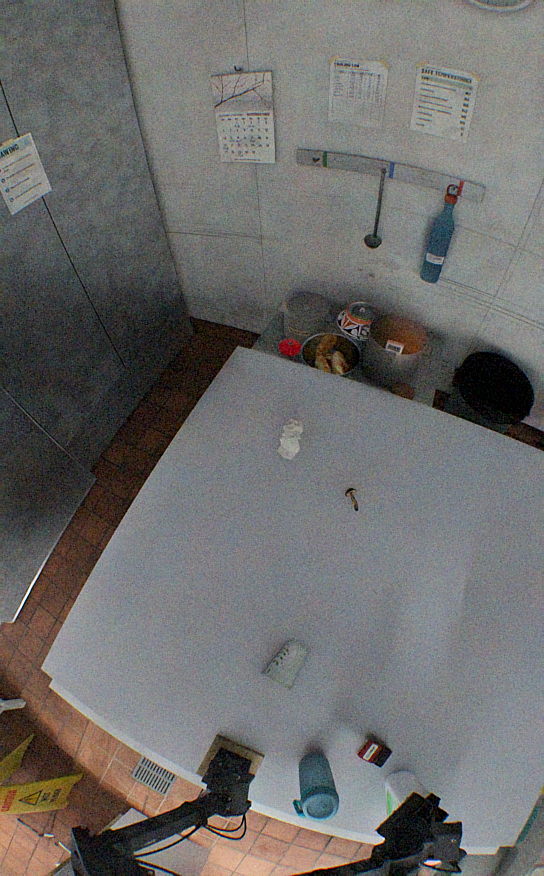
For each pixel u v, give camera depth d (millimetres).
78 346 1533
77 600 820
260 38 733
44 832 763
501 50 485
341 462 1023
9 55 459
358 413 1112
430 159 963
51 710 1199
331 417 1107
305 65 802
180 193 1518
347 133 1004
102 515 1779
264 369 1223
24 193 900
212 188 1439
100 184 1203
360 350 1441
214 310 2225
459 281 1347
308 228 1461
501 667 680
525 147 742
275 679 661
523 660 679
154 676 721
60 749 1086
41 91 677
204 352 2388
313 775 487
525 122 665
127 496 1837
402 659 727
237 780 462
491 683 662
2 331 1097
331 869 218
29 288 1139
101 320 1614
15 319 1135
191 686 711
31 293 1158
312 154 1123
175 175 1426
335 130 1010
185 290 2164
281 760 607
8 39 402
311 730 647
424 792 437
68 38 581
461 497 944
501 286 1254
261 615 807
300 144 1112
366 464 1016
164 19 683
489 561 838
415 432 1067
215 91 972
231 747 615
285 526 928
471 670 689
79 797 945
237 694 701
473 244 1172
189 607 819
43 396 1428
